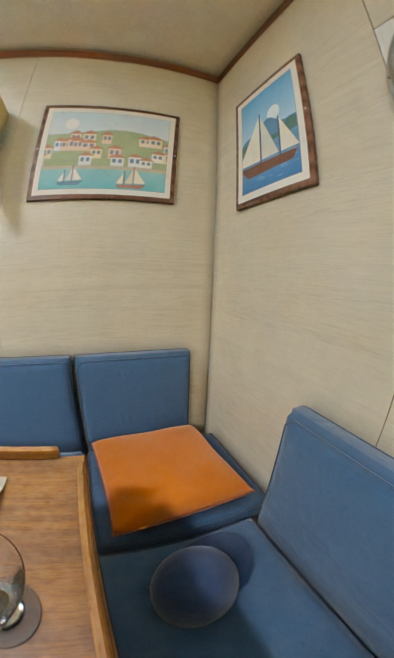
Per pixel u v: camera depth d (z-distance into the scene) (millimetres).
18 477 292
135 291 830
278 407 608
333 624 201
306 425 428
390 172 270
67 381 724
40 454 347
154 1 313
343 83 279
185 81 683
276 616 244
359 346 387
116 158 681
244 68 551
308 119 385
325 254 446
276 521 463
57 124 561
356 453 320
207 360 994
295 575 335
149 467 573
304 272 509
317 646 168
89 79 549
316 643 174
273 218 584
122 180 711
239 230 738
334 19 210
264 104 501
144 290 842
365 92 248
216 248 889
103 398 775
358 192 343
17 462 324
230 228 787
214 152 815
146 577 342
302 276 516
